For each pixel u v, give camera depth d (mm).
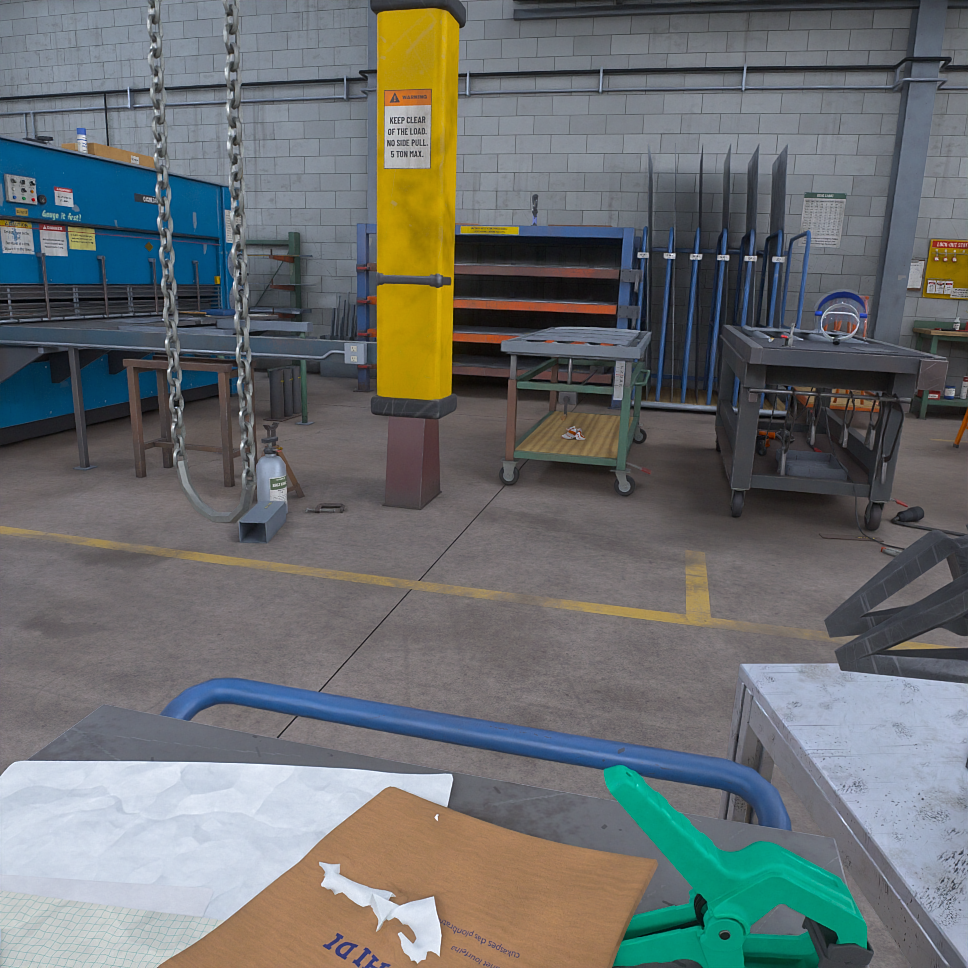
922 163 7382
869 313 8103
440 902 453
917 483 4962
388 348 815
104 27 9406
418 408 819
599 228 7249
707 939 389
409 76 741
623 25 7999
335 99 8932
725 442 5064
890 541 3750
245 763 591
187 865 484
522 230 7428
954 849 565
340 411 6953
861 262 8002
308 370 9868
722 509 4216
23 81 9861
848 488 3851
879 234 7894
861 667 353
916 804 616
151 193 6171
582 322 8872
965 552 383
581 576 3172
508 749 678
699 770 639
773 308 7119
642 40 7991
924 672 334
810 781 682
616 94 8185
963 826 590
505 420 6762
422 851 495
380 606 2815
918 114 7286
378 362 824
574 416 5789
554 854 482
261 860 491
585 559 3372
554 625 2705
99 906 446
